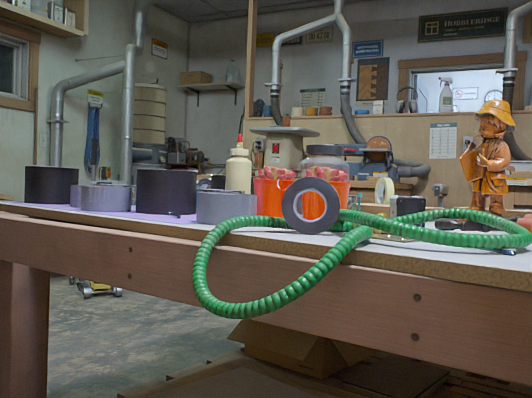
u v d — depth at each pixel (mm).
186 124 6353
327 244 610
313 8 5580
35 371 1140
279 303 529
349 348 1483
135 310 3106
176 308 3196
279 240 648
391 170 3204
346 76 3586
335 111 5477
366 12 5315
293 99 5697
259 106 4040
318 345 1480
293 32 3833
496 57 4745
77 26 4540
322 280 592
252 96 4098
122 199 1046
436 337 514
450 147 3362
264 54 5855
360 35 5346
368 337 558
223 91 6106
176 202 1015
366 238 608
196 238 752
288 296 528
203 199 831
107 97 5159
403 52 5148
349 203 1112
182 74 6051
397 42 5174
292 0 5411
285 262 622
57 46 4582
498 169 947
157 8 5776
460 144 3334
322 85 5541
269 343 1494
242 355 1652
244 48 5972
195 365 1544
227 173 1222
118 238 813
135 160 5064
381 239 693
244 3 5559
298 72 5667
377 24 5264
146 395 1226
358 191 3018
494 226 712
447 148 3370
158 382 1402
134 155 4939
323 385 1381
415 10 5091
